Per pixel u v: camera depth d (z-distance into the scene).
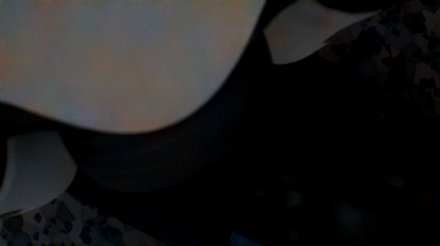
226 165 0.136
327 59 0.171
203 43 0.057
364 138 0.126
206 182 0.138
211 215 0.142
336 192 0.124
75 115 0.058
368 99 0.138
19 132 0.062
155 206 0.148
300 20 0.077
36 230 0.187
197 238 0.148
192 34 0.056
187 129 0.061
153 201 0.148
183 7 0.055
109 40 0.054
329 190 0.124
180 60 0.057
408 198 0.132
